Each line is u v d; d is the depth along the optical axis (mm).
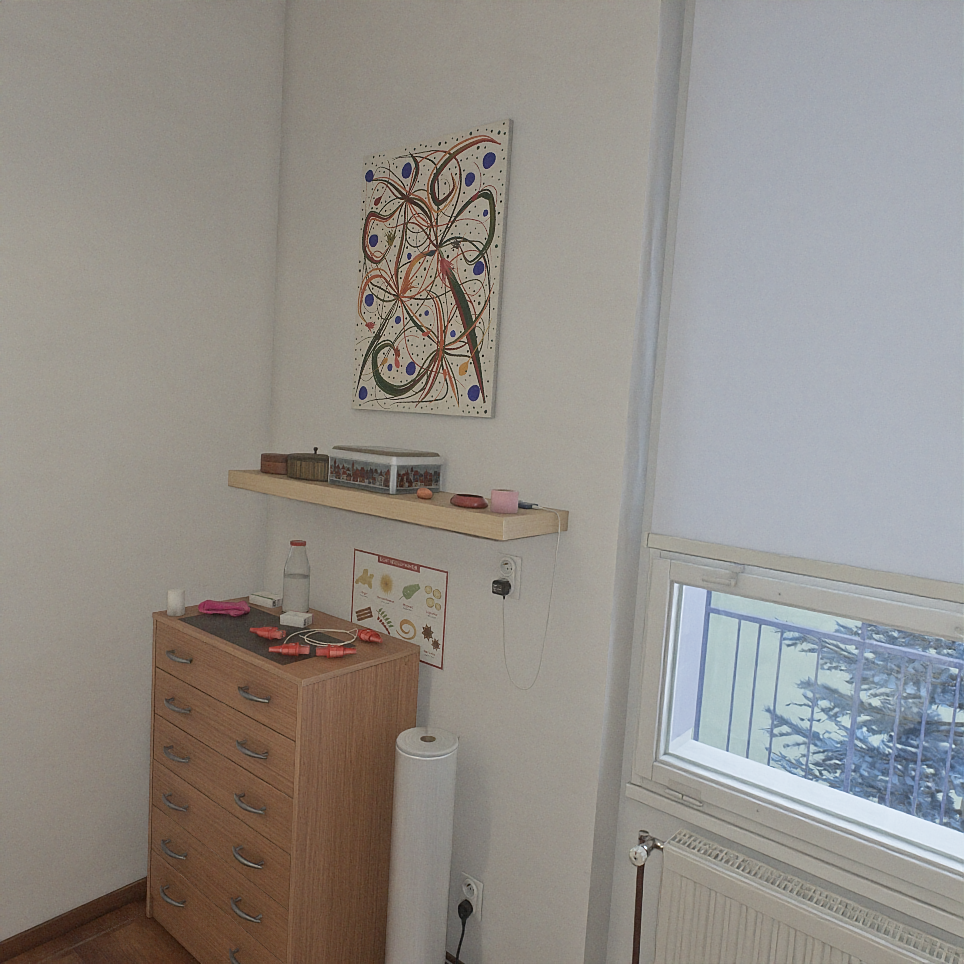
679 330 1647
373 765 1971
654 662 1753
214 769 2025
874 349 1399
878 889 1466
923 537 1356
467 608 2029
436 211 2027
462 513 1683
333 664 1870
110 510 2198
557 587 1836
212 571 2481
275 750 1838
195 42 2246
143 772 2367
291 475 2166
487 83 1930
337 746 1864
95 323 2110
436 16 2037
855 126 1408
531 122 1844
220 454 2457
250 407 2526
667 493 1677
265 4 2410
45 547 2071
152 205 2199
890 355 1382
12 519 1999
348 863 1937
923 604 1407
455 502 1747
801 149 1472
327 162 2351
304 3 2401
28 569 2043
